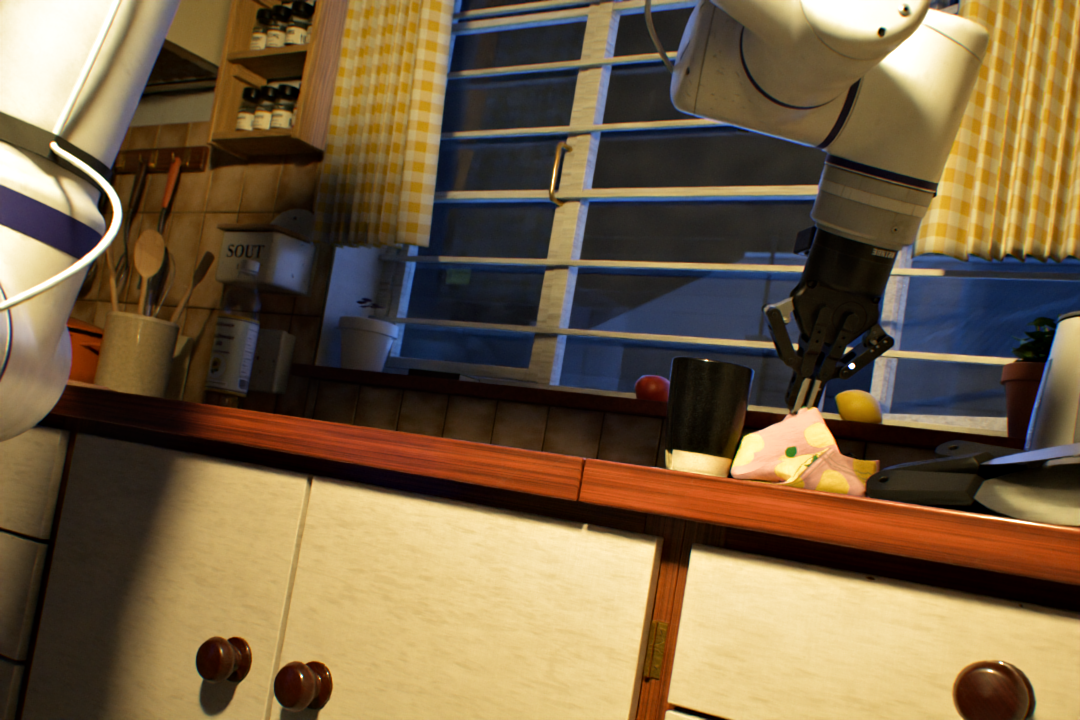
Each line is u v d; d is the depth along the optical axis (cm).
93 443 148.2
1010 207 138.3
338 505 123.0
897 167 96.8
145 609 137.8
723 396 102.2
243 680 127.0
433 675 112.7
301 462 129.5
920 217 99.9
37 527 152.2
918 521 86.3
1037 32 137.1
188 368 227.0
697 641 97.9
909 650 88.1
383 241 194.6
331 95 210.6
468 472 110.3
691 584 99.0
